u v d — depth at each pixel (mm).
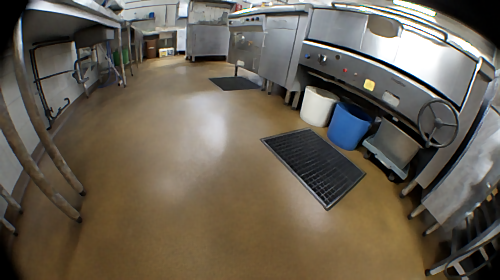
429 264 291
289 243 462
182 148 762
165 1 3031
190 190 579
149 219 447
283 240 470
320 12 697
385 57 511
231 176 667
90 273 217
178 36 3636
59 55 543
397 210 578
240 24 1359
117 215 418
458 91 228
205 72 2127
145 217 449
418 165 575
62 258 187
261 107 1275
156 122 922
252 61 1442
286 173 722
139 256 338
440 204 334
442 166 355
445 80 275
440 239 376
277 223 520
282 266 397
